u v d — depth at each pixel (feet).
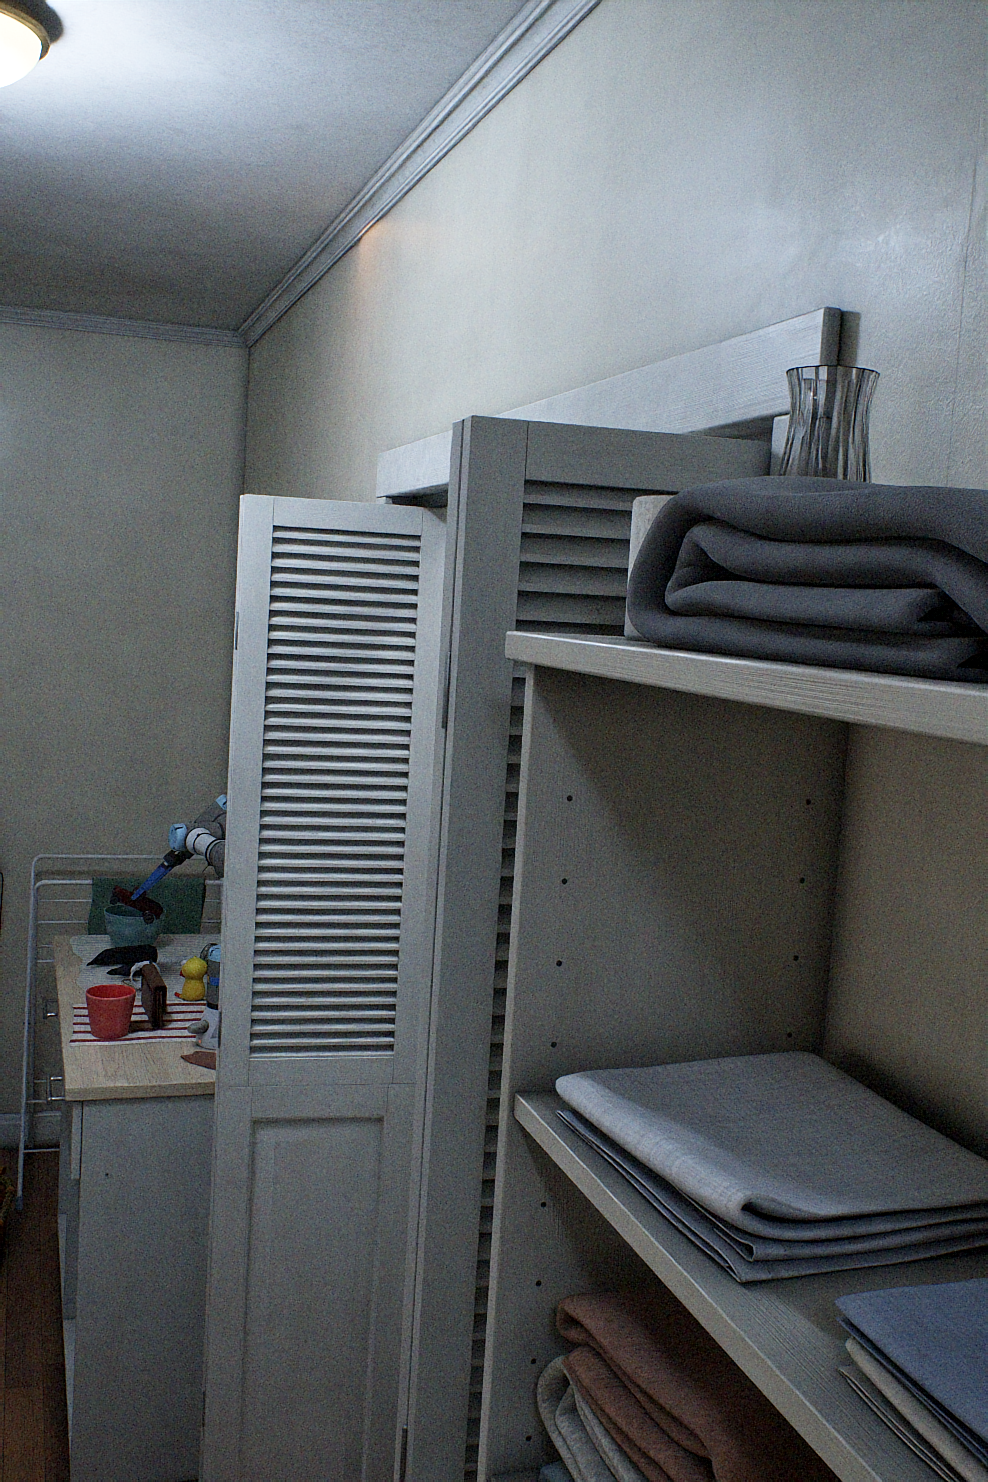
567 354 6.233
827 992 3.923
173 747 15.498
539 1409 3.637
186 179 9.543
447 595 4.381
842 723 3.850
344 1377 9.196
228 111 8.116
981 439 3.510
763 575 2.622
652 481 4.341
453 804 4.293
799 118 4.392
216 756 15.644
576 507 4.374
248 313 14.144
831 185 4.205
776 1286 2.694
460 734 4.276
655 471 4.340
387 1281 9.191
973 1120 3.315
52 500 14.867
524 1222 3.721
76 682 15.127
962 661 2.047
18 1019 15.306
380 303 9.609
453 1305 4.457
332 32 6.873
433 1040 4.387
